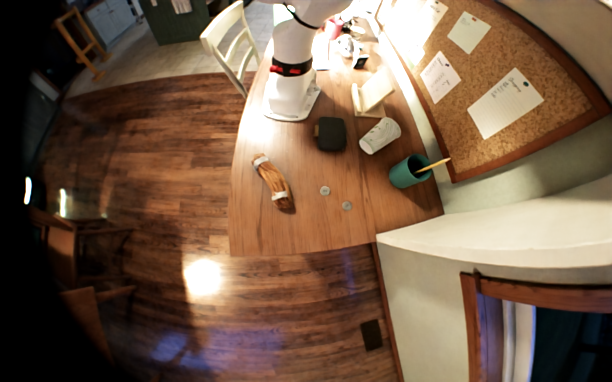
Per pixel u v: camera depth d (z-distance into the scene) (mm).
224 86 1195
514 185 266
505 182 287
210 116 1033
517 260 84
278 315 595
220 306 490
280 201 313
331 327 641
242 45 1513
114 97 610
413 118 607
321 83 546
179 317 311
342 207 376
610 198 55
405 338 532
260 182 339
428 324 418
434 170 514
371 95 507
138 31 986
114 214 368
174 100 944
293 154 398
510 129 269
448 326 329
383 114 548
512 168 273
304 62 376
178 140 847
